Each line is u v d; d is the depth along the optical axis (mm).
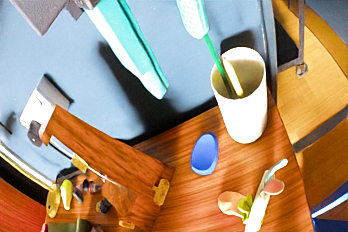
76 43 242
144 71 92
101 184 397
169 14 225
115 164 217
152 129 400
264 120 219
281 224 159
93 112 353
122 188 263
